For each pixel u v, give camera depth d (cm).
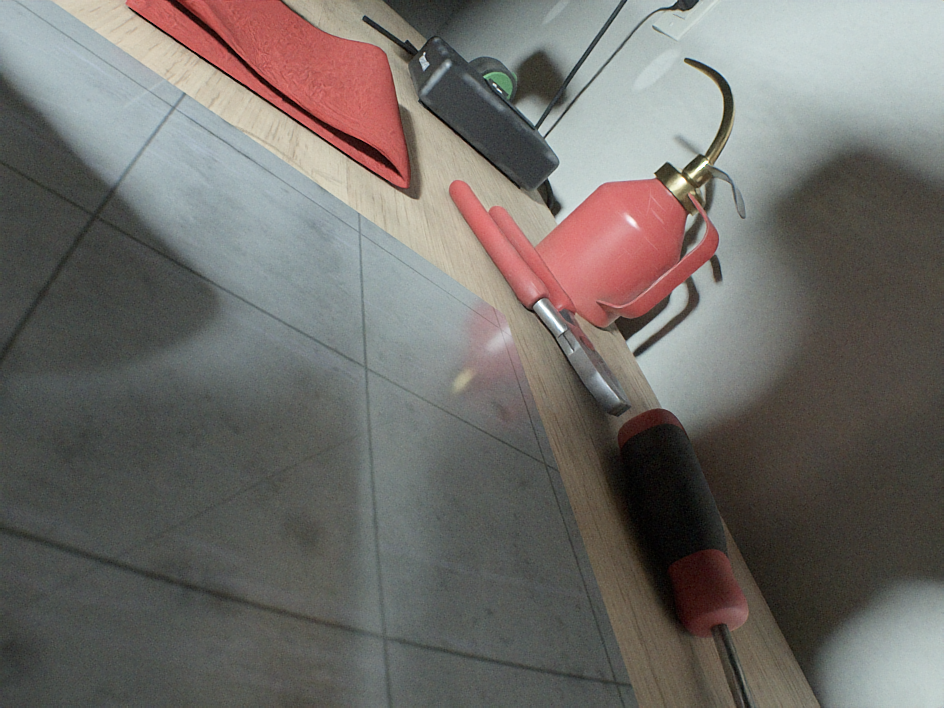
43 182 11.9
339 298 18.2
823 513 32.3
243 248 16.1
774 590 32.4
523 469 19.5
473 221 34.1
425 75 49.7
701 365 43.7
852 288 37.1
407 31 84.1
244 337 13.7
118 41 18.7
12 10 15.1
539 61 91.3
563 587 16.4
